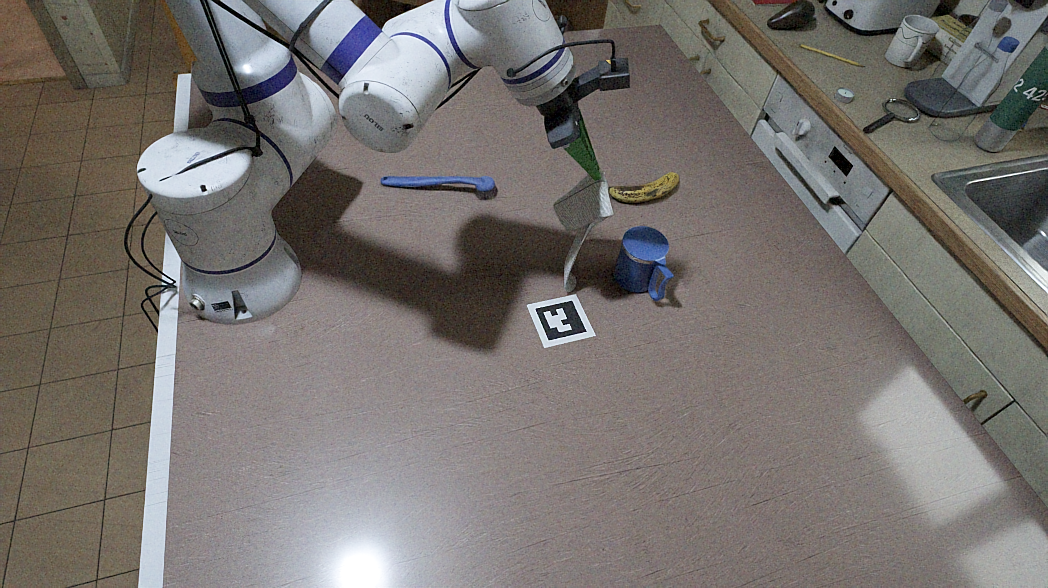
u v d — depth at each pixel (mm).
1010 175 1289
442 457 961
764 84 1628
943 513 968
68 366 1840
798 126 1496
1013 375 1132
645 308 1177
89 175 2339
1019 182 1319
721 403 1060
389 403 1011
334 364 1049
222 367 1029
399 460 953
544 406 1030
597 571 874
